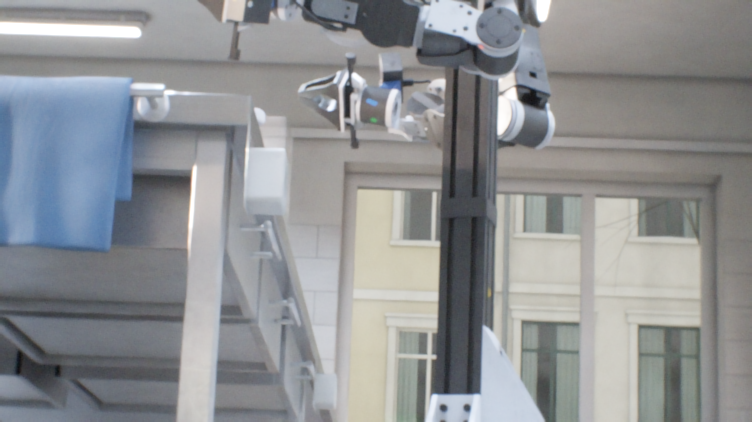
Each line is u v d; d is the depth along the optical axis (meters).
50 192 2.024
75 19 7.312
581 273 7.785
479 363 2.150
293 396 3.521
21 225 2.012
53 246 2.008
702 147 7.701
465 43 2.079
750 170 7.701
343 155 7.749
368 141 7.764
